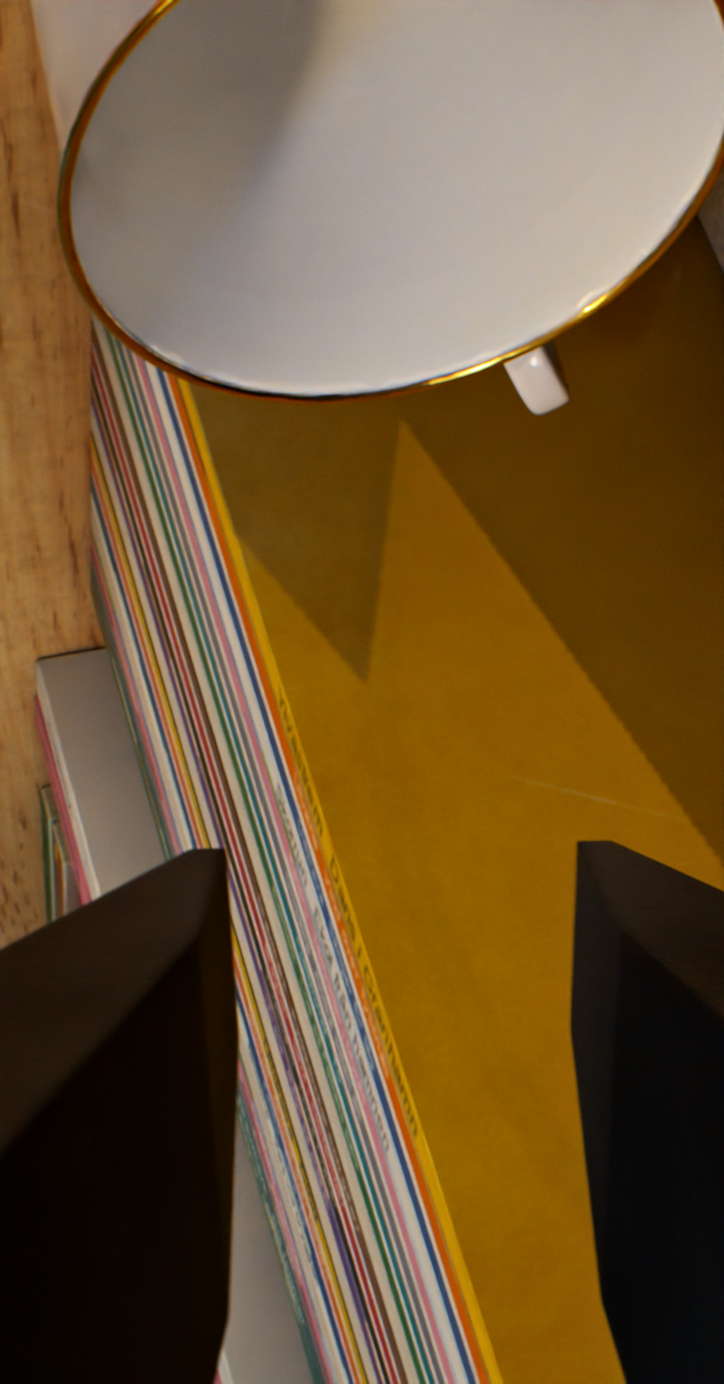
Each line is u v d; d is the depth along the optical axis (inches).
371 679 12.07
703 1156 2.67
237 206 11.06
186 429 12.97
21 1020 2.48
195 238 10.74
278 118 11.43
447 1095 11.10
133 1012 2.54
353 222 11.29
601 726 12.30
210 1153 3.06
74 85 8.82
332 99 11.54
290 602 12.17
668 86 10.30
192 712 15.00
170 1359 2.86
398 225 11.30
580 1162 11.11
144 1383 2.71
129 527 15.94
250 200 11.13
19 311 15.30
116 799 19.12
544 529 12.81
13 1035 2.42
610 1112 3.15
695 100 10.16
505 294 11.14
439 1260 11.25
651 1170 2.94
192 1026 2.88
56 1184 2.24
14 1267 2.10
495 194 11.23
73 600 18.93
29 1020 2.48
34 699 20.22
